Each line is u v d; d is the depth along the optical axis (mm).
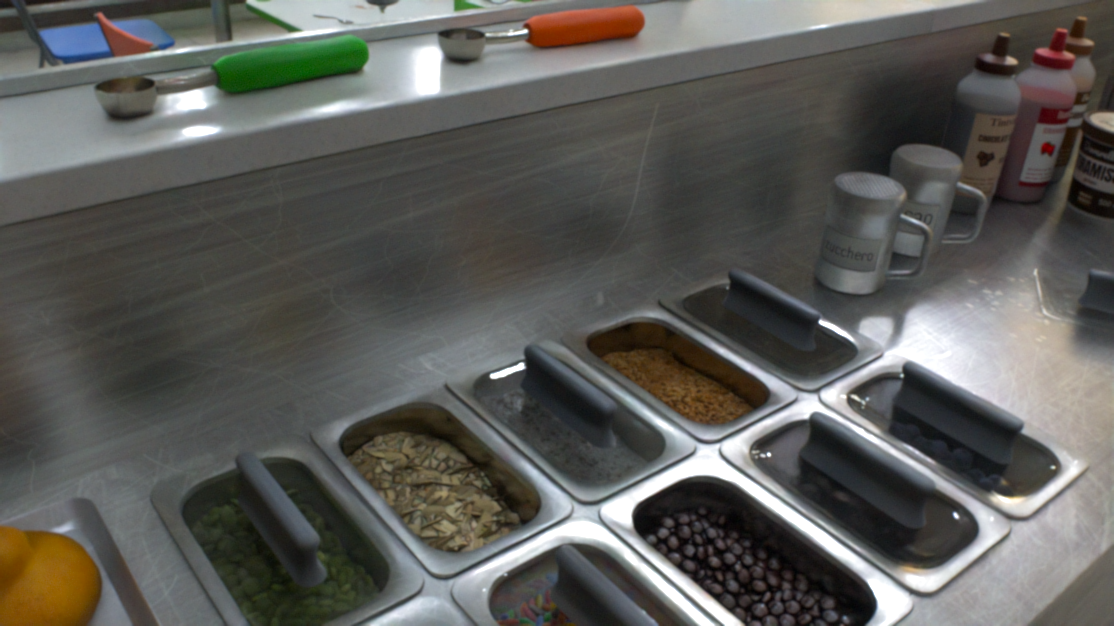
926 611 553
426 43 764
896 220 855
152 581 545
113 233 565
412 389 723
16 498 597
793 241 979
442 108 660
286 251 645
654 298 862
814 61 919
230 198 603
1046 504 640
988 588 571
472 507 641
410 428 713
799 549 608
